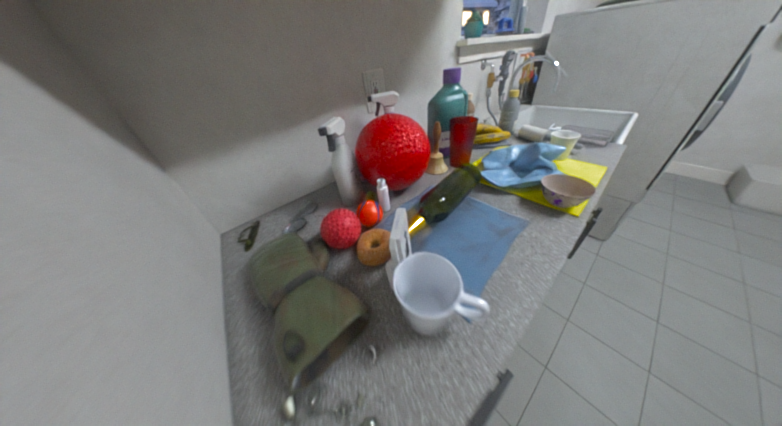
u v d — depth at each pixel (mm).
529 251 360
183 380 195
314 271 327
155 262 249
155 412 154
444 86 618
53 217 157
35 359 106
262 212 577
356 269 379
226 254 458
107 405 127
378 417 209
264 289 311
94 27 289
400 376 240
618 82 972
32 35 224
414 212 494
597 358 852
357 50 563
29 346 107
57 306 130
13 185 138
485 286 318
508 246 374
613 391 760
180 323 234
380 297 327
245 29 403
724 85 743
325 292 288
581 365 842
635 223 1421
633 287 1068
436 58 757
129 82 334
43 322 118
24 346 105
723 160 1570
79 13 275
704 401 690
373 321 297
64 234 159
